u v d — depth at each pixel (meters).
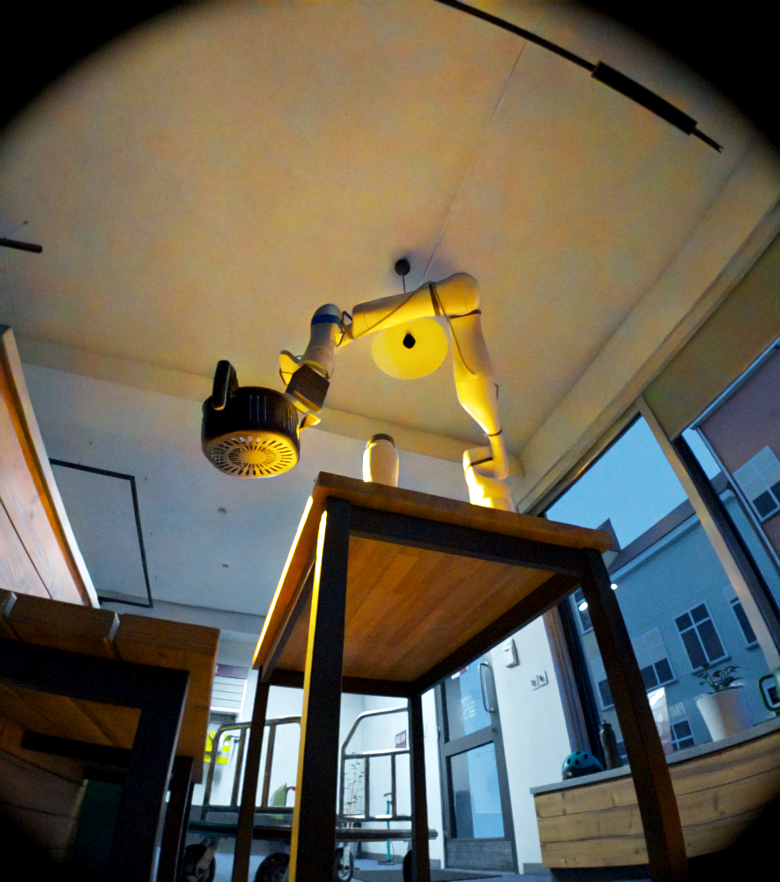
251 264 2.519
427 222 2.353
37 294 2.588
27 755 0.919
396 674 1.389
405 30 1.691
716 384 2.123
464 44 1.730
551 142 2.035
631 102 1.863
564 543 0.814
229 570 5.197
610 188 2.186
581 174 2.142
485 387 1.041
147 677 0.452
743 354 1.993
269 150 2.071
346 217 2.332
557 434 3.260
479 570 0.888
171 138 2.001
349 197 2.254
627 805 1.666
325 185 2.206
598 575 0.785
